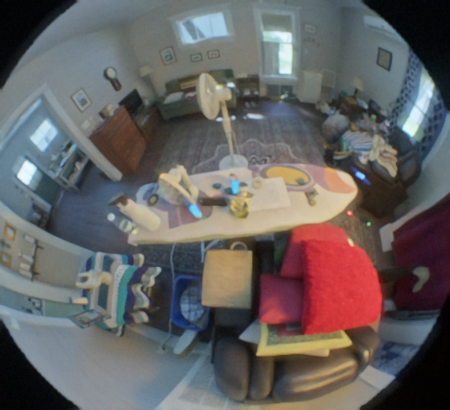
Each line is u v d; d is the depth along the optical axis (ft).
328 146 5.969
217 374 1.060
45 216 8.250
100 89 4.978
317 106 8.293
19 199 4.949
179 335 3.694
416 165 1.522
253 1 2.769
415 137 1.671
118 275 2.594
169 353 2.523
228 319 2.111
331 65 5.638
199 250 5.079
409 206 2.744
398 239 2.420
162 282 4.726
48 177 8.906
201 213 2.430
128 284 2.745
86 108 4.522
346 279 1.150
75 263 4.539
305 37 4.373
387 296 2.413
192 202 2.330
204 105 3.429
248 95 9.087
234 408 0.613
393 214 3.798
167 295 4.470
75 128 4.255
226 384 0.874
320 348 0.844
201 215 2.413
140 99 8.084
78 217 7.394
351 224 4.310
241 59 7.309
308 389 0.462
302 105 8.553
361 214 4.349
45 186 8.585
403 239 2.162
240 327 2.238
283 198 2.285
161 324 3.943
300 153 6.323
